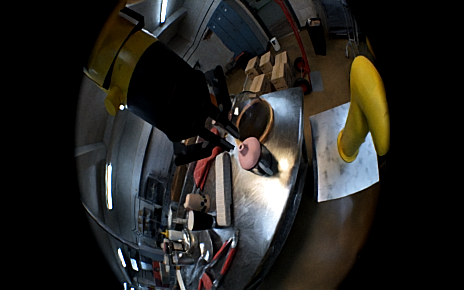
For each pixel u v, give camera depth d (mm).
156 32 1210
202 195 428
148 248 372
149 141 2413
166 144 2828
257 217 231
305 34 1109
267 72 1269
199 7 1531
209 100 118
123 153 1719
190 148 130
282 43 1702
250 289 328
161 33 1352
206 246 322
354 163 121
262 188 257
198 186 519
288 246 582
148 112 61
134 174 2017
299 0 566
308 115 905
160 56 51
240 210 284
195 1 1311
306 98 970
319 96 804
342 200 332
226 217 278
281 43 1735
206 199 421
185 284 282
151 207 2379
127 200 1669
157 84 55
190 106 104
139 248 284
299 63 1004
